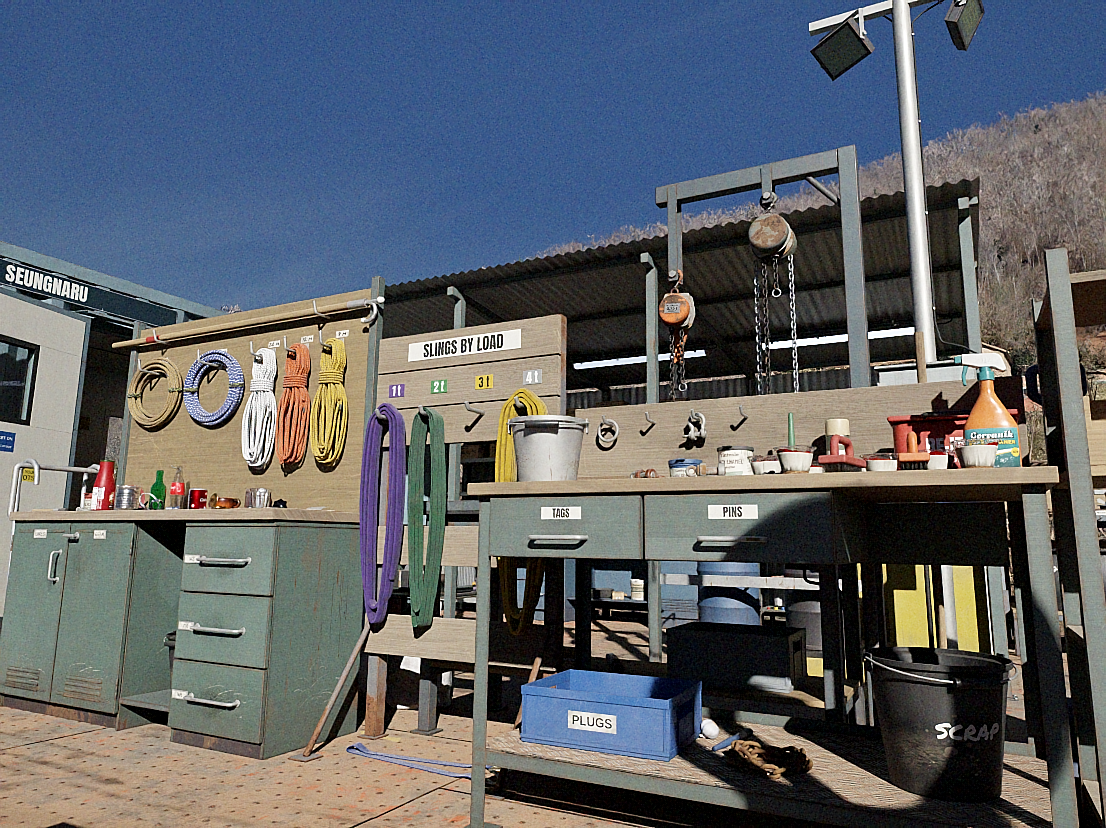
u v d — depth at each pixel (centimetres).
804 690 241.9
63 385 463.6
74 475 712.9
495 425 272.1
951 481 150.4
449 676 335.0
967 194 407.6
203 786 222.4
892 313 570.0
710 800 164.9
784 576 446.0
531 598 246.5
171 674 291.2
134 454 375.4
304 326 334.2
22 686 312.0
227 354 347.2
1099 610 155.6
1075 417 162.7
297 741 262.4
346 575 288.6
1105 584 499.3
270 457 331.1
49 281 475.7
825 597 228.5
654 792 170.7
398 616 278.6
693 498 175.3
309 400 321.7
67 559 311.8
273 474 328.7
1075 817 135.6
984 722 156.3
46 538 320.9
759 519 167.7
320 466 316.7
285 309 341.6
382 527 288.5
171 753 255.9
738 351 672.9
